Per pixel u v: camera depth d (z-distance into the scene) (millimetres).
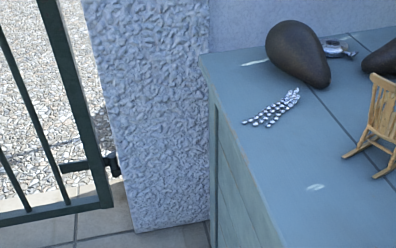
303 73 505
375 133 381
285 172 398
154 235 969
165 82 696
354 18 700
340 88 511
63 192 897
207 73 560
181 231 974
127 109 719
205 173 875
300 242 333
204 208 957
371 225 344
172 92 713
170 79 694
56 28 638
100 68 654
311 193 375
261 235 476
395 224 344
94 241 966
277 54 519
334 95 499
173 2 604
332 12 684
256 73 552
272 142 435
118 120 732
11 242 979
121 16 603
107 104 704
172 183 876
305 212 357
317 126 453
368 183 381
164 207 925
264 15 663
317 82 499
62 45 659
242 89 522
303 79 512
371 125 386
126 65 660
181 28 635
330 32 709
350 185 380
